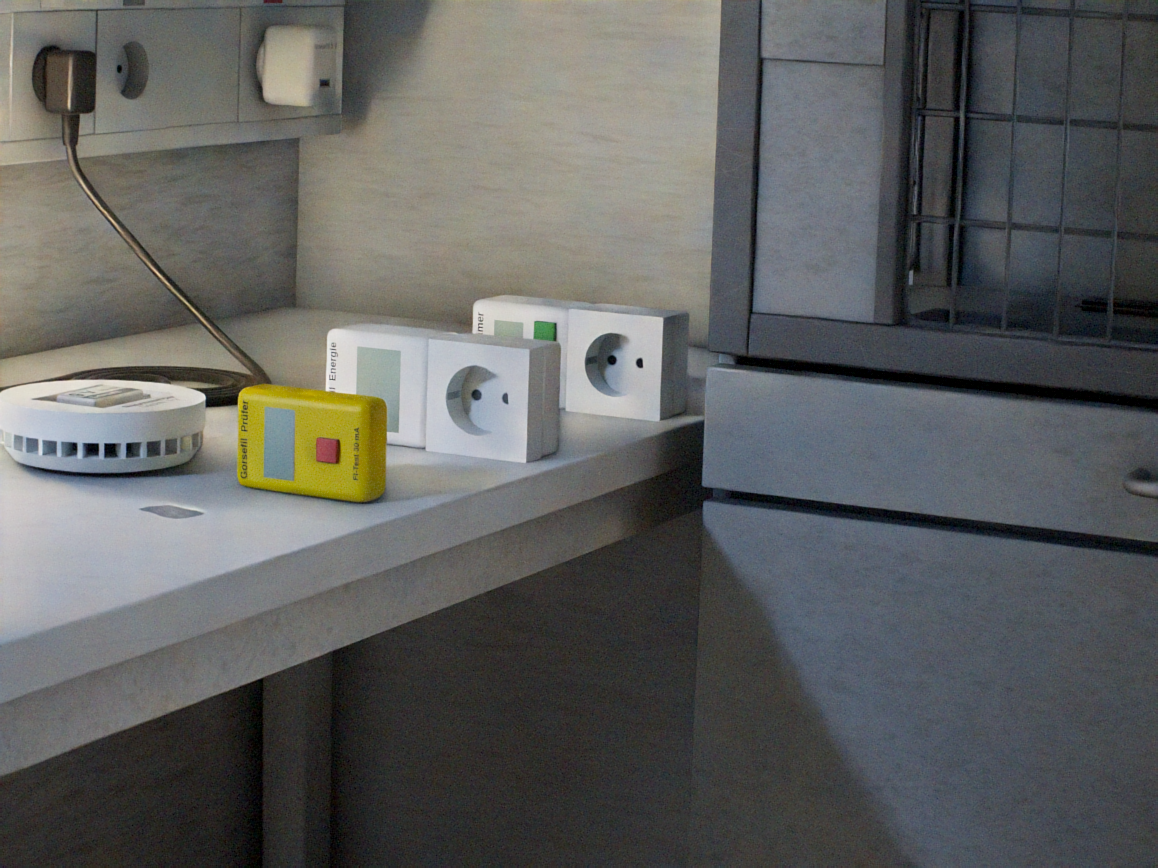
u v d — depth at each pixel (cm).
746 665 163.9
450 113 211.0
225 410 168.4
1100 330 172.1
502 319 173.6
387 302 215.5
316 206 217.2
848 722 161.5
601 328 170.7
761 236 160.2
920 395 156.8
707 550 164.0
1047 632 155.5
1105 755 154.8
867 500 159.0
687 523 206.8
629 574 209.4
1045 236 189.8
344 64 214.5
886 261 156.6
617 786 212.2
